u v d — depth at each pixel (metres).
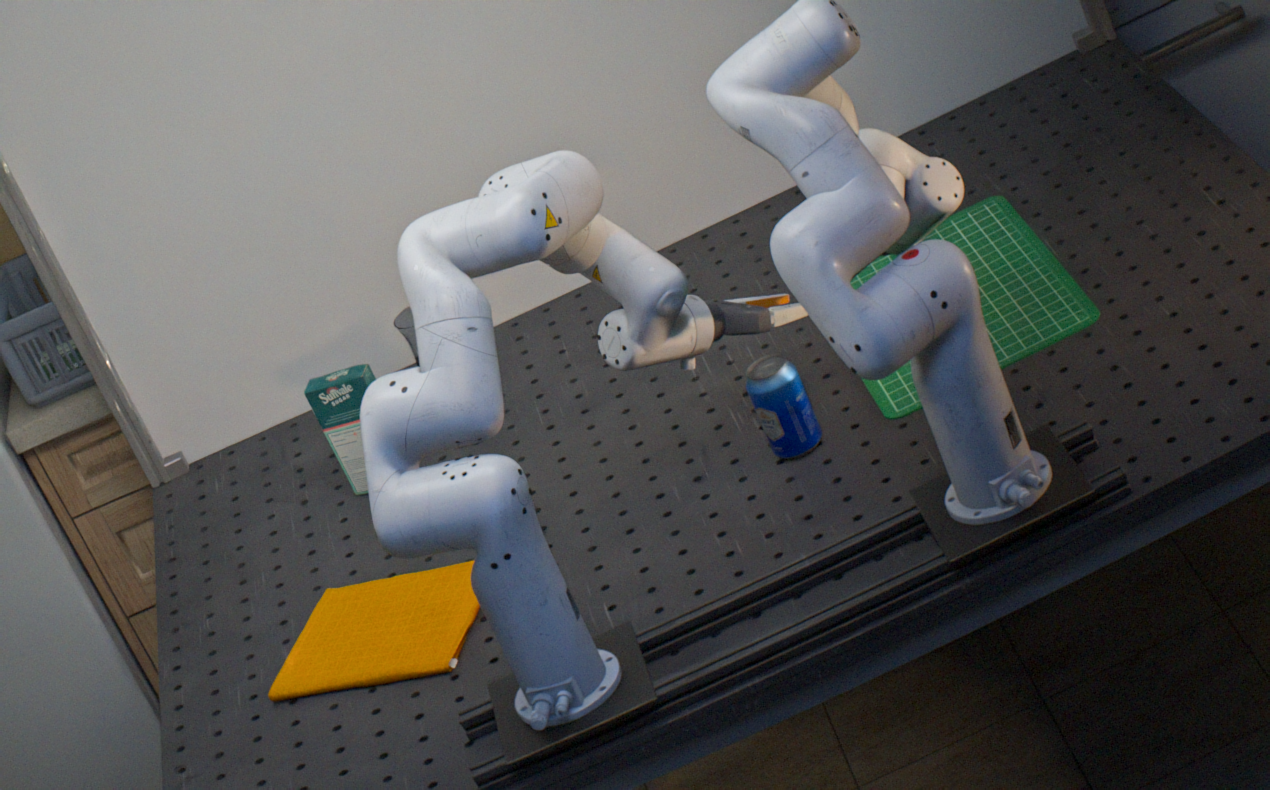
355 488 3.766
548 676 2.956
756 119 2.920
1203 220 3.336
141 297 4.041
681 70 3.961
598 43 3.947
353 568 3.591
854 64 3.966
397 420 2.963
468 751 3.064
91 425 4.237
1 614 4.282
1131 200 3.478
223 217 4.008
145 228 4.010
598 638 3.087
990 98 3.963
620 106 3.975
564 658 2.951
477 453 3.726
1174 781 3.550
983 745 3.850
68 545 4.321
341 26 3.930
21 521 4.234
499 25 3.935
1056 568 2.904
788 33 2.958
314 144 3.980
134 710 4.337
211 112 3.962
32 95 3.948
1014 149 3.777
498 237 2.993
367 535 3.657
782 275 2.893
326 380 3.724
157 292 4.039
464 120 3.975
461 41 3.941
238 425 4.104
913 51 3.962
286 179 3.994
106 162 3.980
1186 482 2.867
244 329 4.059
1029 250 3.490
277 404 4.096
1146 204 3.448
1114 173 3.567
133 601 4.328
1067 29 3.959
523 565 2.916
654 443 3.520
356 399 3.706
